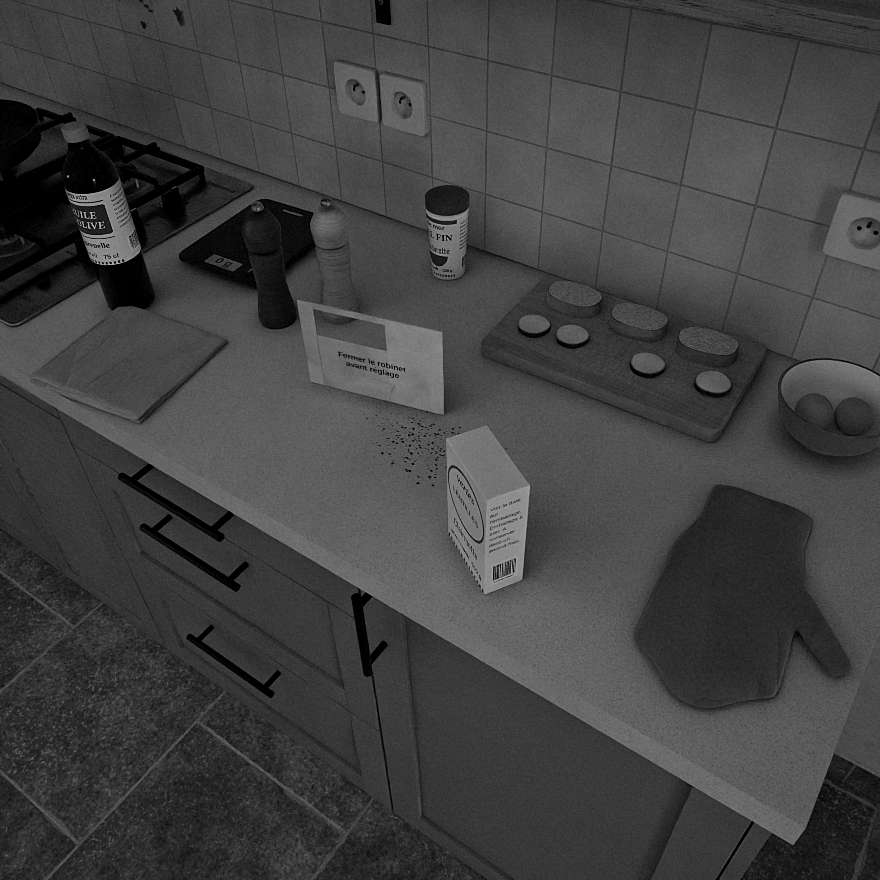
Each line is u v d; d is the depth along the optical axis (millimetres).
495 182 1261
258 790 1649
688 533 917
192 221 1433
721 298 1154
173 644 1712
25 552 2087
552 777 1051
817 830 1574
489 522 797
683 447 1029
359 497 980
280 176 1537
